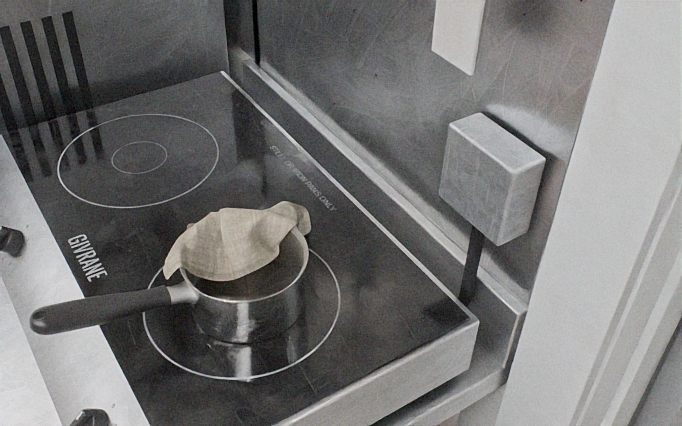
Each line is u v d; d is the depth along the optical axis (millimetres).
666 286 708
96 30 1098
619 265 660
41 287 858
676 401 860
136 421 697
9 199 967
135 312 711
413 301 820
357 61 957
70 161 1003
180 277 839
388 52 888
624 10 562
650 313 737
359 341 774
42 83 1096
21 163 997
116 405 719
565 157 694
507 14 693
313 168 1005
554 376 802
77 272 841
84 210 925
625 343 746
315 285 835
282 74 1166
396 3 839
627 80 583
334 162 1076
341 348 766
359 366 749
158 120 1086
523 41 688
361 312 805
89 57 1117
